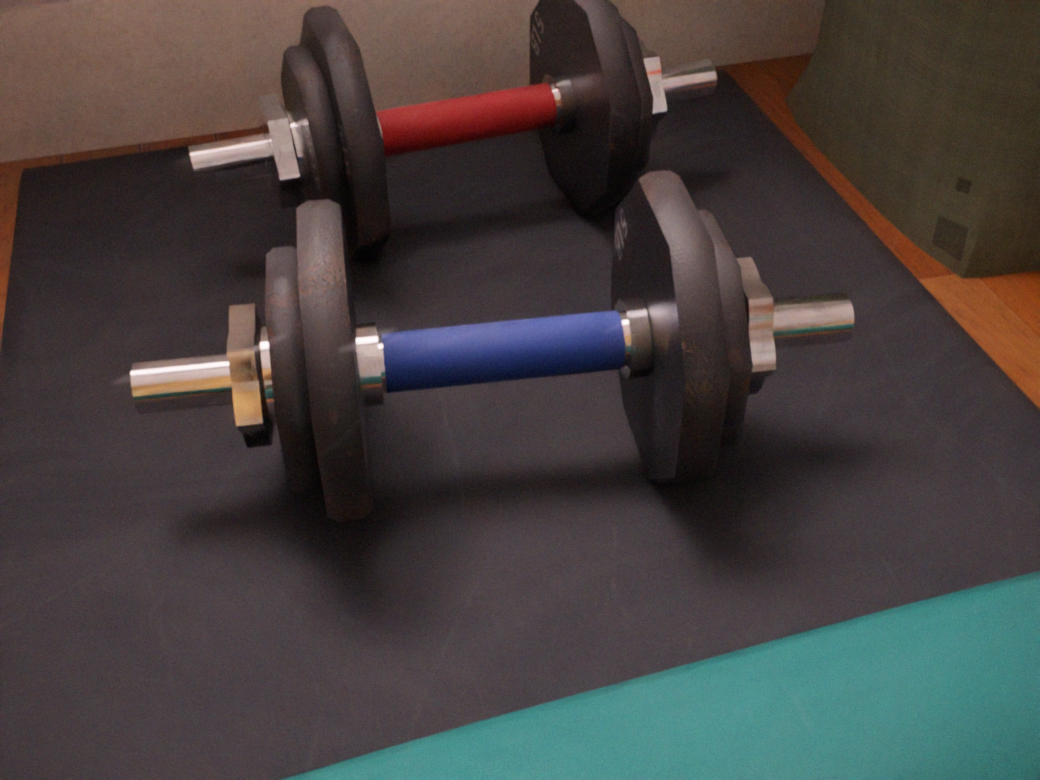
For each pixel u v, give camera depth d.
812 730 0.369
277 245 0.777
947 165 0.743
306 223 0.523
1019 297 0.740
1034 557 0.564
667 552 0.569
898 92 0.758
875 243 0.774
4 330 0.708
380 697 0.506
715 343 0.506
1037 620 0.406
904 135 0.766
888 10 0.748
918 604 0.446
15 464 0.619
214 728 0.495
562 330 0.563
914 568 0.560
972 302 0.736
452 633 0.532
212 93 0.892
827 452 0.622
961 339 0.695
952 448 0.623
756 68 0.994
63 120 0.874
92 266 0.760
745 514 0.588
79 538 0.578
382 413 0.648
